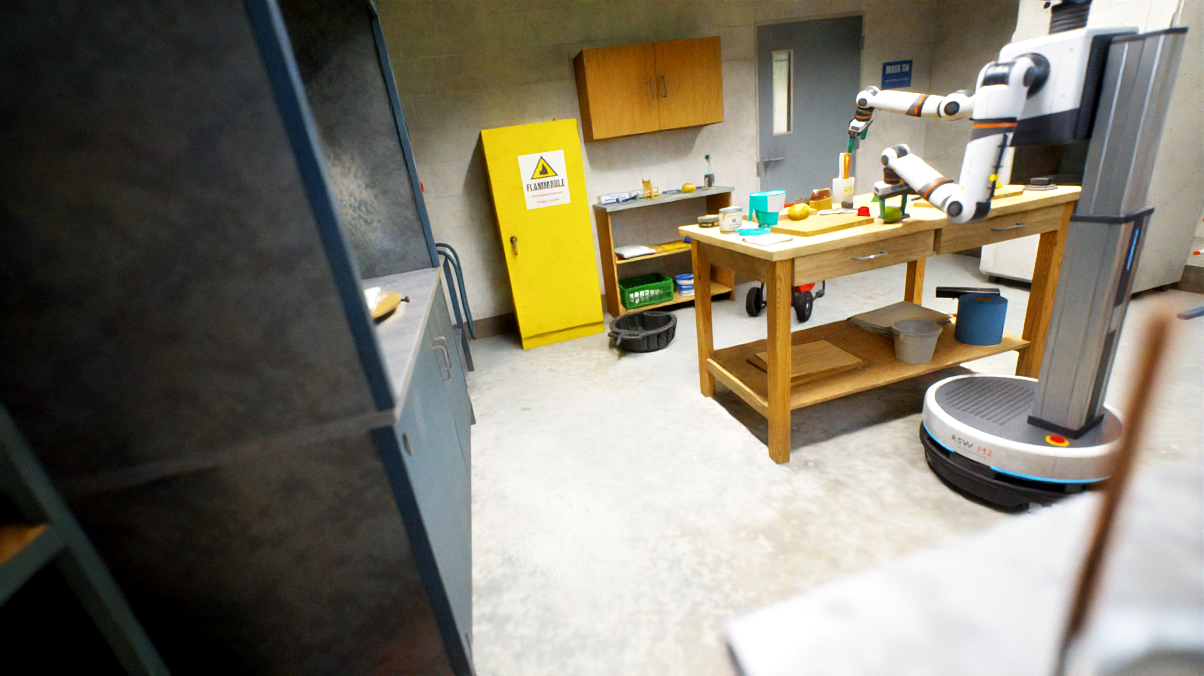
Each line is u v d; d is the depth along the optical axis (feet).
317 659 3.415
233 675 3.289
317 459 2.982
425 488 3.438
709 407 7.723
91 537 2.793
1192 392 6.404
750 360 7.251
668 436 7.111
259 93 2.267
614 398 8.442
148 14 2.089
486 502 6.259
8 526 2.262
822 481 5.773
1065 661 0.853
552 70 11.026
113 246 2.306
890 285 12.024
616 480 6.318
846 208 6.572
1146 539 1.249
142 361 2.482
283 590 3.191
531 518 5.859
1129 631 0.655
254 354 2.603
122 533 2.828
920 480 5.567
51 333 2.349
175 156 2.260
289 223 2.458
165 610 3.033
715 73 10.977
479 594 4.907
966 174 4.322
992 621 1.106
